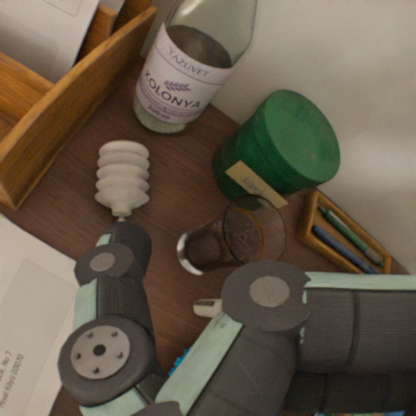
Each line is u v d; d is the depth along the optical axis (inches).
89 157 8.09
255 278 2.70
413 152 9.09
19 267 6.11
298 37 7.64
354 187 12.06
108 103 8.86
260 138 7.46
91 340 2.61
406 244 13.65
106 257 3.99
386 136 9.16
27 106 6.02
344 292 2.38
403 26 5.85
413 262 14.68
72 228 7.32
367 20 6.24
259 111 7.60
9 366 5.25
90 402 2.11
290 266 2.80
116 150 7.27
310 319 2.25
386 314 2.12
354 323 2.17
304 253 11.10
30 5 5.20
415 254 13.98
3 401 4.85
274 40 8.05
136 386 2.22
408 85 7.21
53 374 5.72
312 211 11.10
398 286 2.35
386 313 2.13
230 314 2.36
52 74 6.53
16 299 5.85
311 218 10.94
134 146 7.38
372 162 10.45
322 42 7.44
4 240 6.08
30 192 6.88
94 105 8.07
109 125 8.68
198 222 9.25
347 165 11.20
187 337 7.97
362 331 2.11
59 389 5.73
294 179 7.56
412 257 14.33
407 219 12.10
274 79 9.32
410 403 2.48
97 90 7.41
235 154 8.69
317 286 2.49
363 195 12.21
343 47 7.27
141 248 4.58
